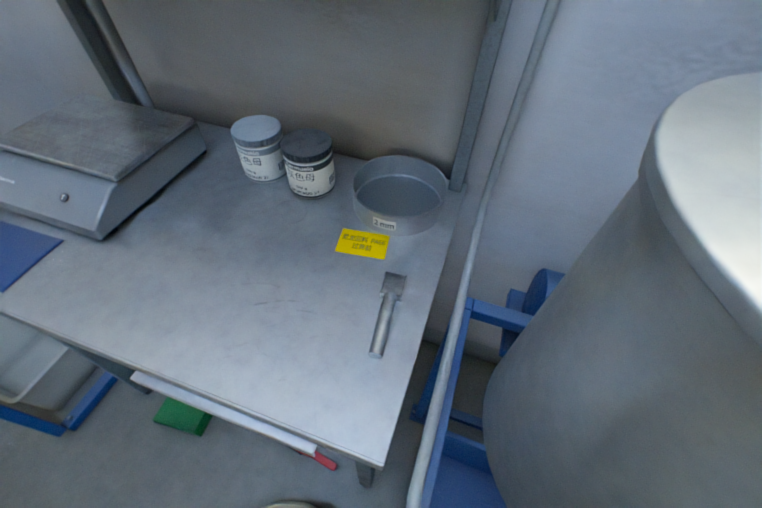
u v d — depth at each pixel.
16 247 0.663
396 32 0.636
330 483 1.156
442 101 0.702
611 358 0.222
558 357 0.286
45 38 0.932
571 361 0.266
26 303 0.591
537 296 0.747
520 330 0.658
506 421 0.390
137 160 0.680
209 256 0.665
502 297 1.101
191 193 0.775
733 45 0.502
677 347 0.175
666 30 0.514
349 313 0.595
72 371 1.274
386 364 0.540
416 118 0.748
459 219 0.920
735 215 0.155
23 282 0.617
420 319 0.591
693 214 0.158
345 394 0.510
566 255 0.890
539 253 0.915
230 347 0.551
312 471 1.176
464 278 0.651
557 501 0.311
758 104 0.216
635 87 0.578
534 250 0.913
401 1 0.598
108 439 1.220
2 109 1.255
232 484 1.147
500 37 0.551
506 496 0.415
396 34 0.639
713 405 0.162
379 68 0.695
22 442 1.208
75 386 1.305
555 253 0.897
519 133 0.698
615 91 0.591
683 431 0.179
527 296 0.831
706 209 0.159
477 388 1.366
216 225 0.716
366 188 0.799
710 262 0.145
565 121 0.653
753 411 0.147
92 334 0.559
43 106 1.160
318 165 0.710
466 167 0.745
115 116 0.773
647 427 0.200
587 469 0.260
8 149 0.697
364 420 0.488
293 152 0.693
